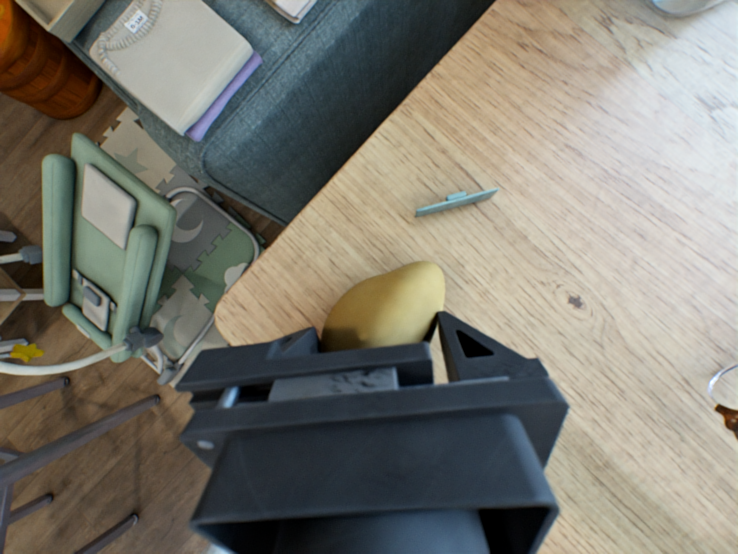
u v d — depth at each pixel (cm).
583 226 17.0
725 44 16.6
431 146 17.8
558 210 17.1
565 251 17.1
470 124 17.6
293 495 6.0
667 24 16.8
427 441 6.5
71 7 49.6
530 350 17.1
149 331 74.4
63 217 65.5
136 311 68.8
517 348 17.2
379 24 40.0
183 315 96.3
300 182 55.0
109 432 98.8
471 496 5.5
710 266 16.4
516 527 7.9
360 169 18.1
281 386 8.5
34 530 100.3
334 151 56.4
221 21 29.1
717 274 16.4
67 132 101.8
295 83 36.8
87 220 64.7
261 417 7.4
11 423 101.7
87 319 78.9
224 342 95.1
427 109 17.8
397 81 55.3
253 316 18.5
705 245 16.5
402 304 12.9
